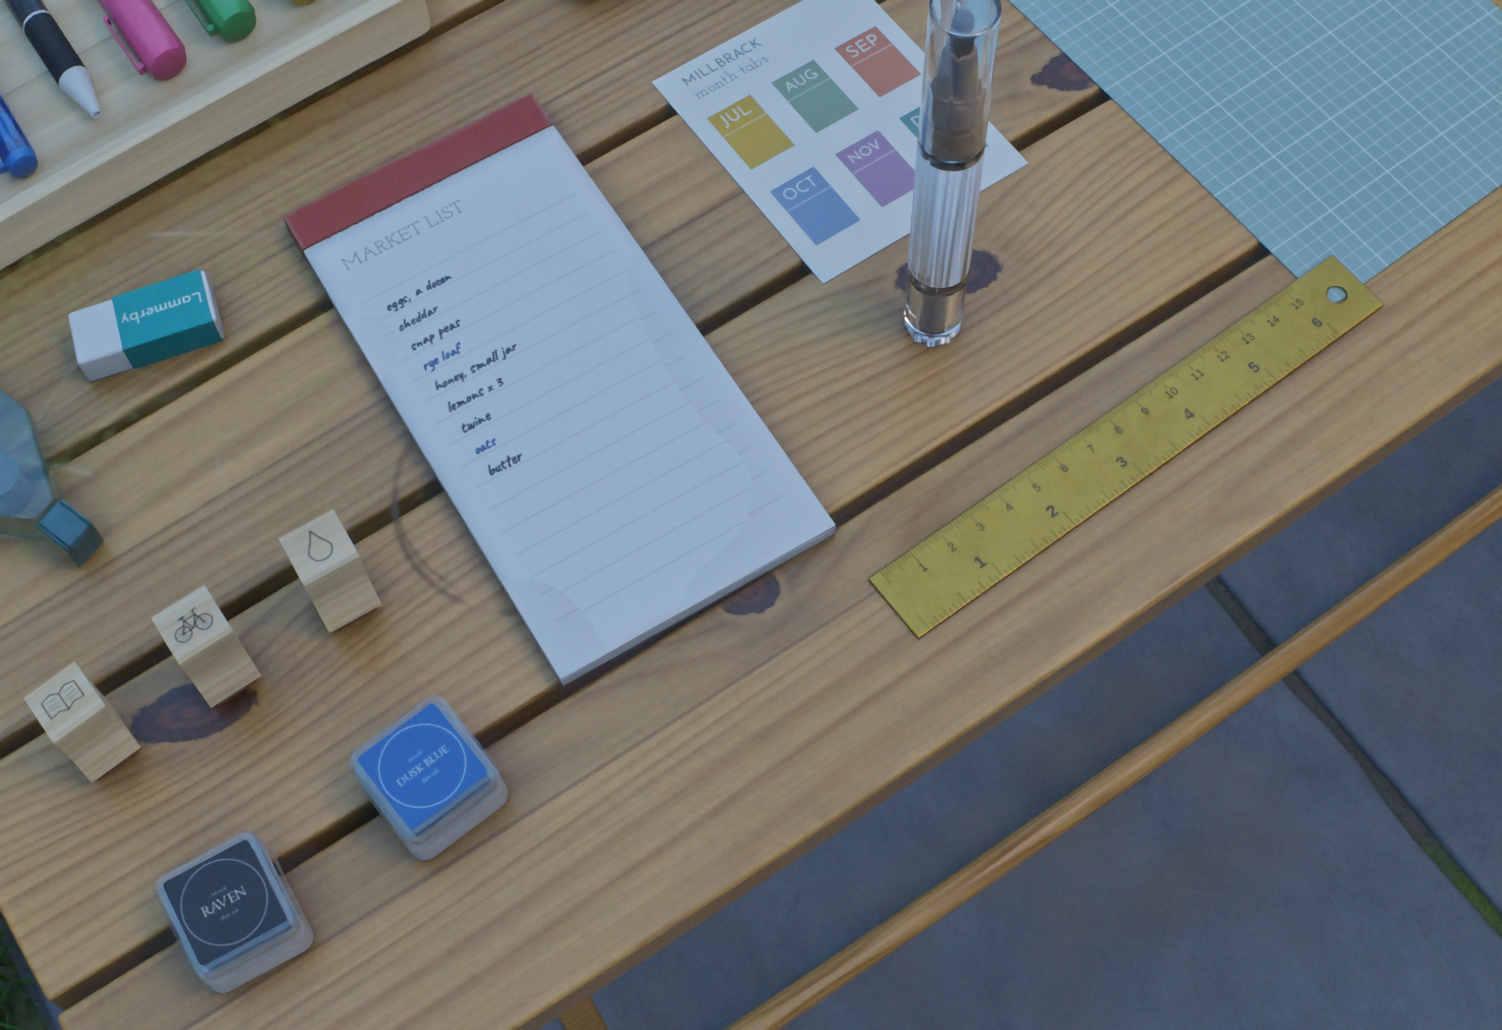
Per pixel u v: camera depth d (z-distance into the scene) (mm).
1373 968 1178
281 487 554
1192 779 1237
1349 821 1221
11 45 625
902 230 585
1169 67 610
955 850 1222
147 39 605
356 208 588
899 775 512
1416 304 569
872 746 514
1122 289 574
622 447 549
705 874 501
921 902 1128
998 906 1204
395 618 535
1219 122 600
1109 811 1229
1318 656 1270
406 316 571
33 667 532
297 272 587
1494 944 1181
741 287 579
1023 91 608
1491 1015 1161
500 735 529
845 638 528
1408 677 1261
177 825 510
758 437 549
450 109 612
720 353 569
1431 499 1318
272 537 547
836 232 586
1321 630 1193
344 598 521
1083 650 525
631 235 581
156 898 501
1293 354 561
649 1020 1180
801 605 533
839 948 1196
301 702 525
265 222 595
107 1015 488
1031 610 530
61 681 490
